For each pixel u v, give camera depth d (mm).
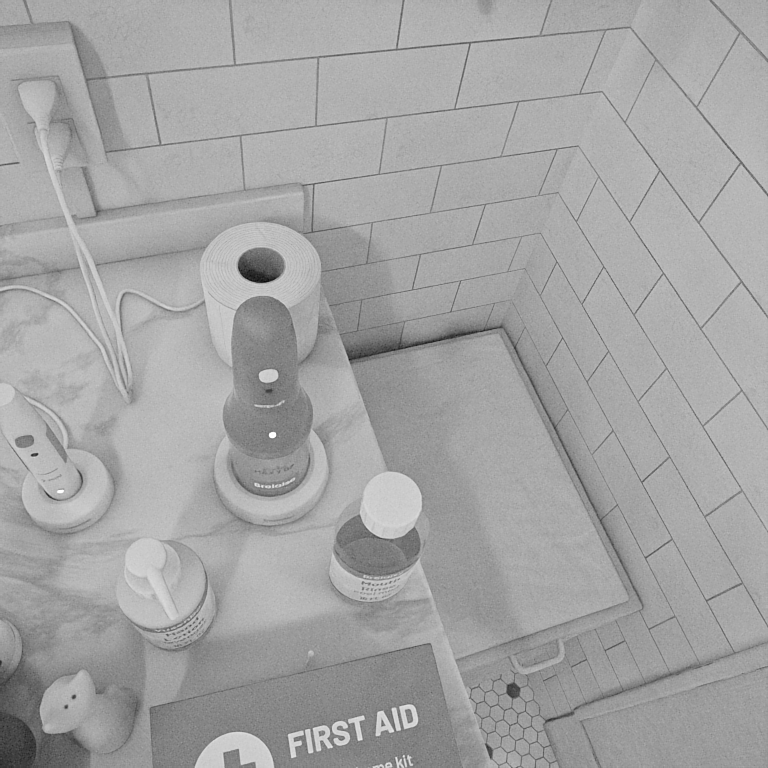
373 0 598
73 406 642
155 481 613
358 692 485
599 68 746
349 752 465
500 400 1025
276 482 567
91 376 661
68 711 422
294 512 594
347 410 672
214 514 603
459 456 969
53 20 530
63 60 522
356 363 1032
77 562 570
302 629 562
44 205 669
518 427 1004
